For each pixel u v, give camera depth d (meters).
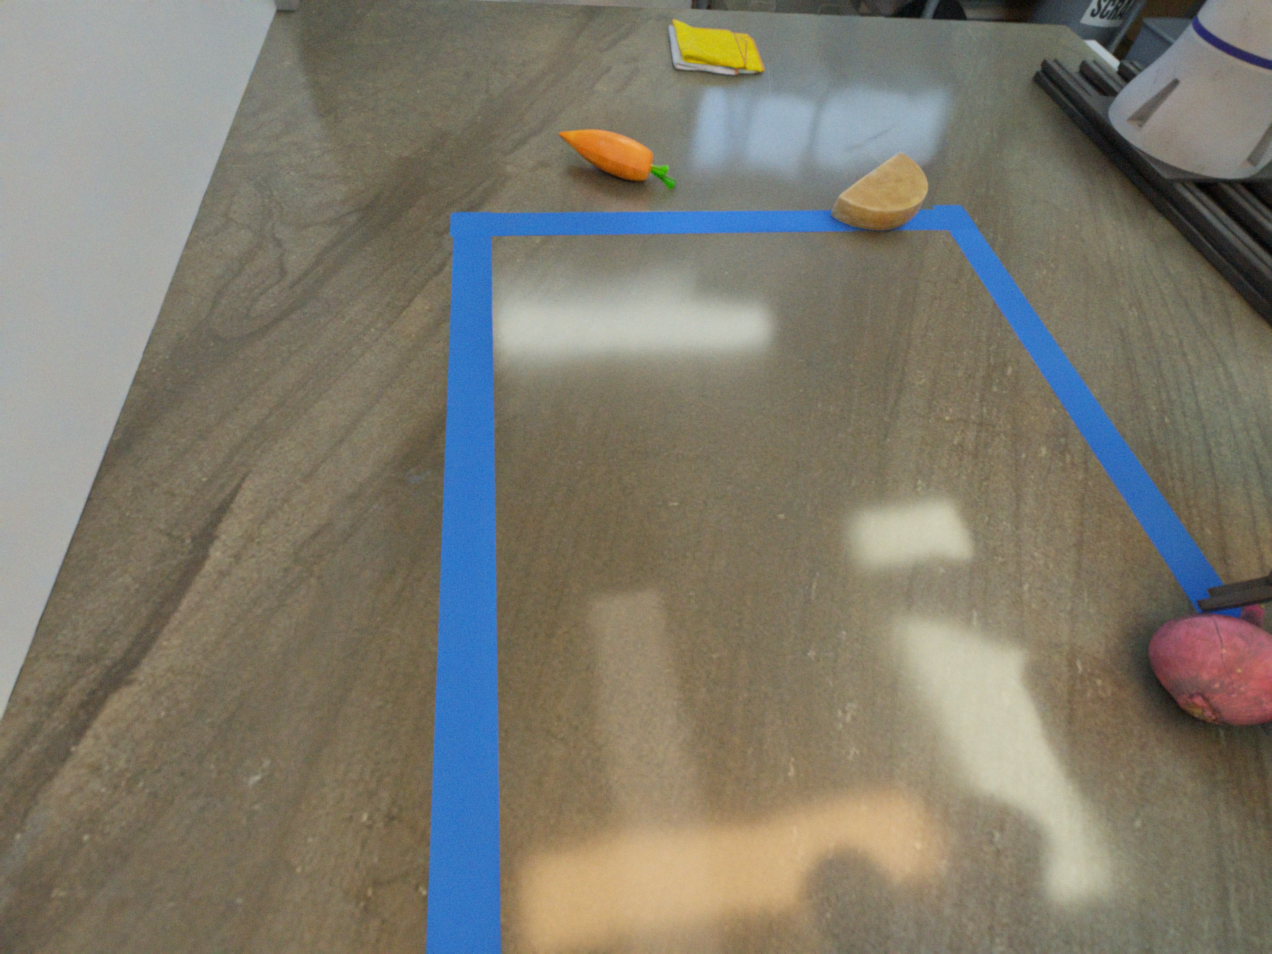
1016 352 0.602
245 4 0.747
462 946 0.316
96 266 0.457
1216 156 0.740
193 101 0.611
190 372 0.497
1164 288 0.682
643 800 0.360
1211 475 0.539
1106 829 0.375
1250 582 0.399
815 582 0.447
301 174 0.650
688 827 0.355
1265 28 0.661
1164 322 0.650
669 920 0.330
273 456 0.462
